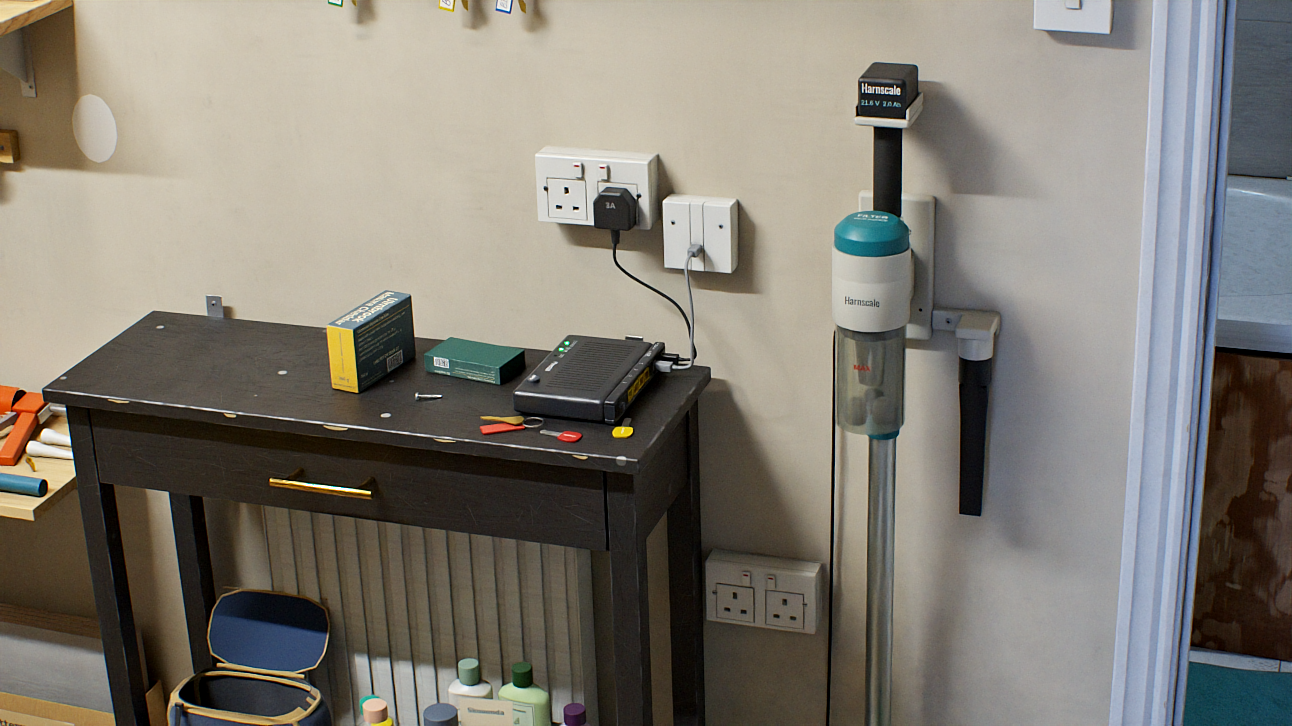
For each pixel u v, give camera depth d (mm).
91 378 2666
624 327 2679
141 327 2824
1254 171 3943
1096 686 2656
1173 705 2666
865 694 2673
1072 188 2424
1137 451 2500
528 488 2488
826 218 2536
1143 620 2584
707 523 2748
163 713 3146
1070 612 2628
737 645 2804
